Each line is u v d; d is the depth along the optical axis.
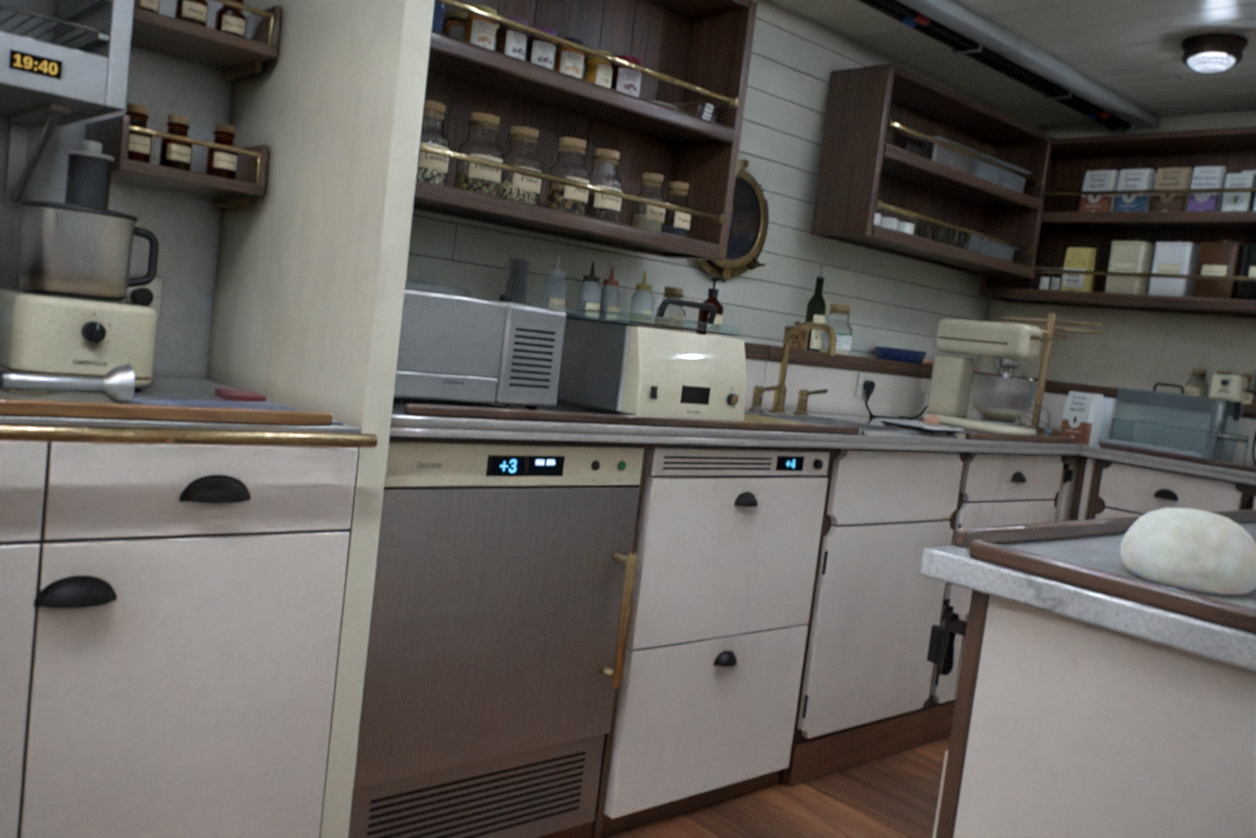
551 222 2.481
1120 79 3.527
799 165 3.465
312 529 1.660
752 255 3.362
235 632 1.599
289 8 1.969
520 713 2.061
